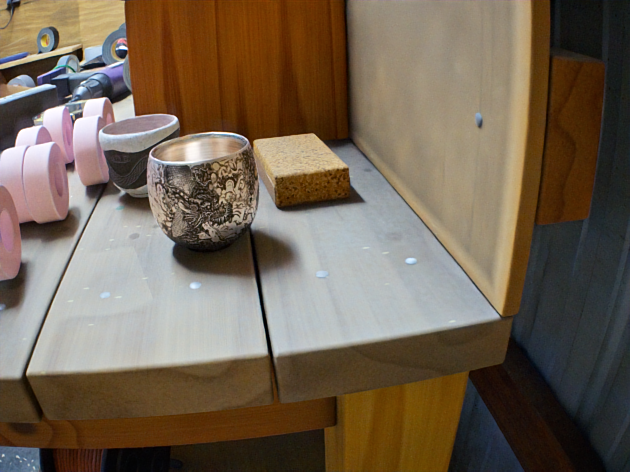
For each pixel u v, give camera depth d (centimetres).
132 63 51.5
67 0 202.6
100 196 48.6
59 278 34.1
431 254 35.1
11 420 25.5
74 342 27.3
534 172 24.0
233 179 33.1
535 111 22.6
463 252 32.2
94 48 169.6
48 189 38.6
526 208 24.9
